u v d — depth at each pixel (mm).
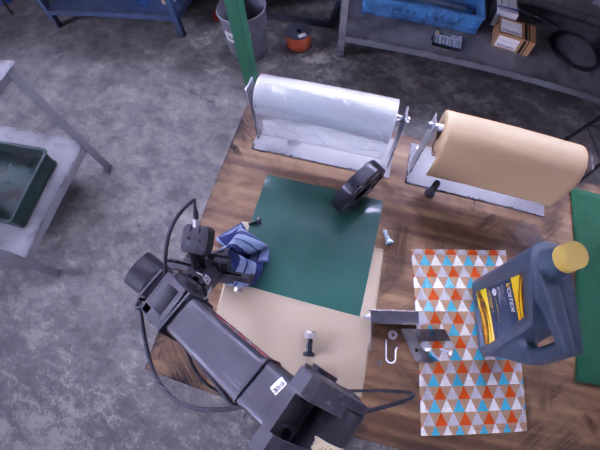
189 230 536
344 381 688
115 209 1754
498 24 1792
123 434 1364
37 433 1366
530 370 673
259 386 310
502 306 612
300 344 719
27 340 1522
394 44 1868
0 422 1382
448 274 753
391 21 1941
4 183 1538
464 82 1958
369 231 801
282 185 854
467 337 702
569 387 653
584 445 608
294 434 320
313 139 895
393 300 743
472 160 677
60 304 1582
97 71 2137
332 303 746
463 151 667
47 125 1995
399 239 792
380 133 698
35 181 1458
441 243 784
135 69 2117
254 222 814
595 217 779
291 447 283
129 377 1451
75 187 1817
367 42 1903
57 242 1702
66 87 2105
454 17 1819
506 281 599
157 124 1940
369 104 678
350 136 894
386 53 2061
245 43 742
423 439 640
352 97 685
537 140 633
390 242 770
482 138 646
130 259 1651
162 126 1932
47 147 1614
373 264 773
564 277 505
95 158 1704
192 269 552
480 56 1820
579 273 734
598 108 1868
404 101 1919
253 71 835
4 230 1458
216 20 2235
